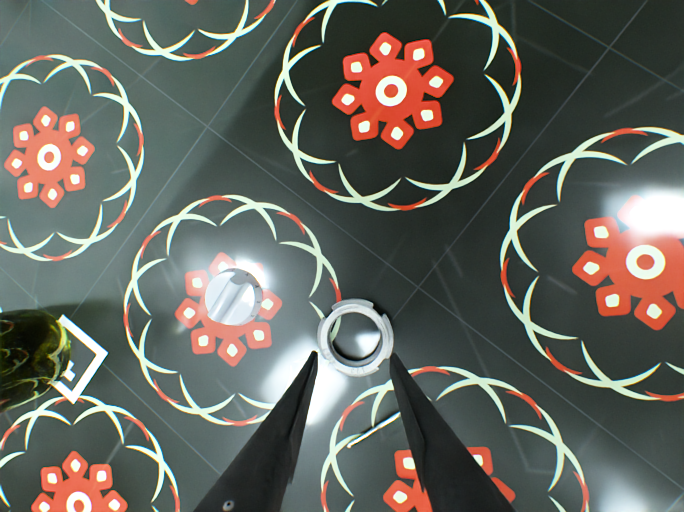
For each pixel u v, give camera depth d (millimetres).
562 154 203
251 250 230
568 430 198
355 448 216
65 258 251
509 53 209
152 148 243
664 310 193
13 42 264
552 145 204
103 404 243
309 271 224
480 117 211
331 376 220
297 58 229
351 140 222
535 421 201
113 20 251
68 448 246
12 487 252
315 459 220
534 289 203
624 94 199
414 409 113
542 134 205
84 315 248
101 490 241
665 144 195
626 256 197
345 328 219
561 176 203
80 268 249
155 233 241
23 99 261
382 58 221
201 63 240
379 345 210
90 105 252
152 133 244
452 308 210
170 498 234
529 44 208
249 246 231
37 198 256
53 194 254
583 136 202
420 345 212
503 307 206
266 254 229
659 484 191
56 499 246
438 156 214
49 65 258
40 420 250
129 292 243
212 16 240
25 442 252
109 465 241
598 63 202
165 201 241
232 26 237
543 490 199
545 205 204
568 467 198
